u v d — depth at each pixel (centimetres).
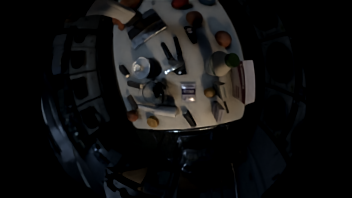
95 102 117.5
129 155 271.6
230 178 127.2
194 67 31.7
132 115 39.8
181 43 29.4
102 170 177.1
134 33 29.0
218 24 22.1
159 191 145.7
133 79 39.3
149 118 41.6
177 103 38.3
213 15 20.6
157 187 161.8
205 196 91.9
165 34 29.1
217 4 16.2
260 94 90.5
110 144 129.1
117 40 33.7
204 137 143.5
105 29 107.1
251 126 112.9
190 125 37.8
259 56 70.5
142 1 21.5
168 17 25.5
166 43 30.6
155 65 34.8
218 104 29.5
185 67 31.4
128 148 238.7
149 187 162.9
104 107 141.9
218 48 26.6
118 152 298.3
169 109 35.3
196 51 29.3
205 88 33.4
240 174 93.5
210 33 25.0
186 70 31.8
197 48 28.8
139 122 48.2
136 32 28.7
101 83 131.0
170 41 30.0
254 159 72.1
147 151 206.1
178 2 17.7
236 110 32.8
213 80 31.6
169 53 30.6
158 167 245.6
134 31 28.6
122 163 250.9
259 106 96.9
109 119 149.8
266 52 48.9
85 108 88.7
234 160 157.6
